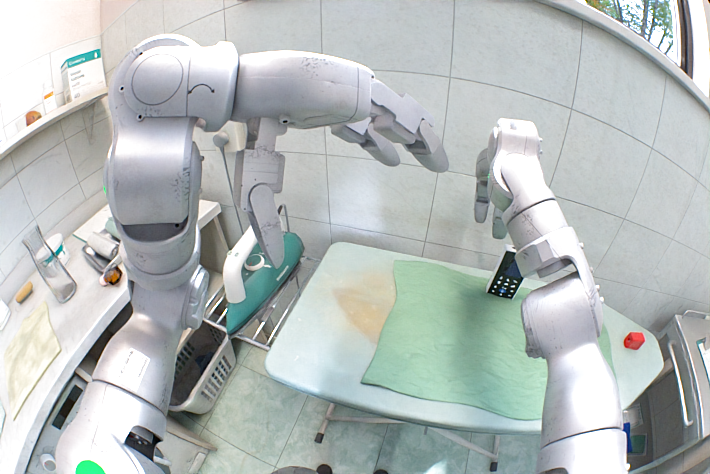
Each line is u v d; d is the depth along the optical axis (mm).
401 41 380
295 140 573
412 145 192
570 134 364
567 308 152
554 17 244
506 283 462
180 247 145
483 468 771
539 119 376
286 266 551
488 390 338
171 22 427
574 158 386
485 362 379
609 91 272
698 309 338
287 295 971
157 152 95
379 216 631
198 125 139
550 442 101
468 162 482
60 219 569
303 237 755
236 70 105
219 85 99
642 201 347
